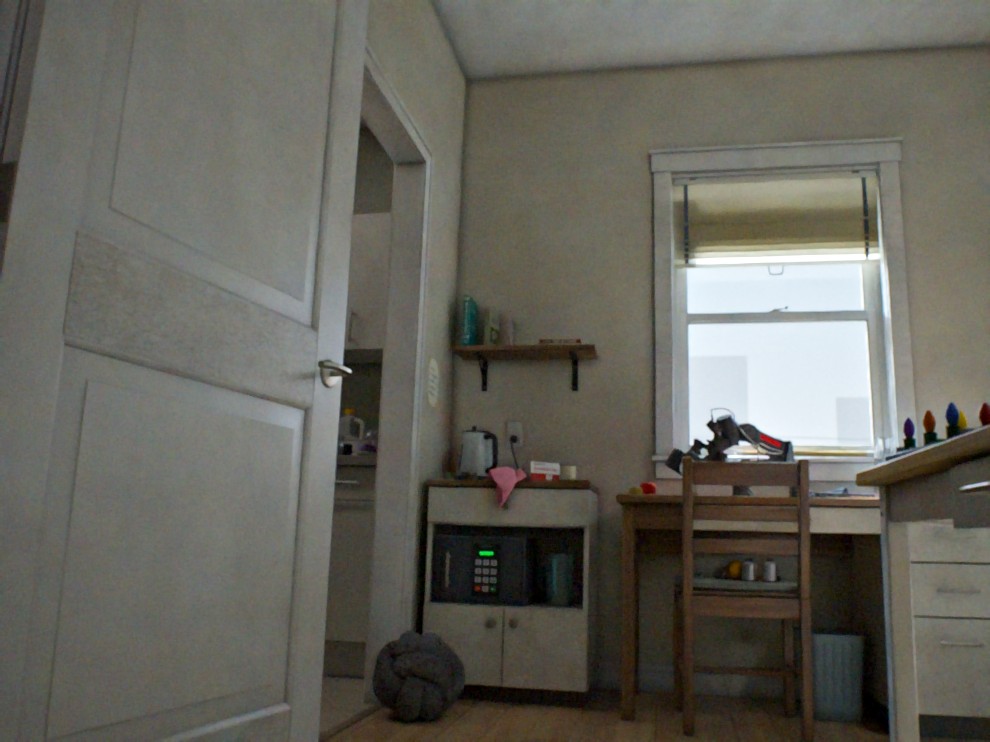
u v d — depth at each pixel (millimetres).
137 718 1297
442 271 3535
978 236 3394
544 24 3526
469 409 3664
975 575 2607
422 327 3195
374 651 2934
